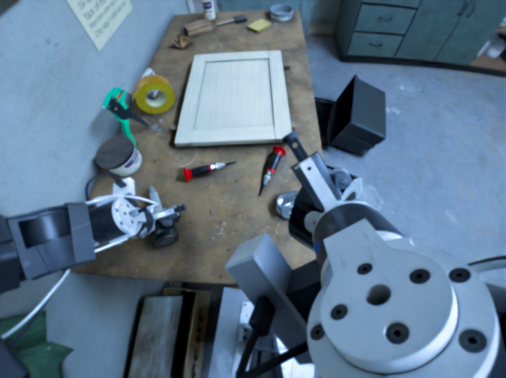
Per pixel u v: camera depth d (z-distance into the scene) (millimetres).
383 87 1974
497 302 71
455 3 1481
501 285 68
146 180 597
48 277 455
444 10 1549
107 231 291
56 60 463
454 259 59
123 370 699
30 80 405
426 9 1569
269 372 332
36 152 432
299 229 255
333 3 2132
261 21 973
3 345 135
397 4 1572
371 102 1472
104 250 507
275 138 604
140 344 690
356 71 2093
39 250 211
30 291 408
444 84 1997
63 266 224
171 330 932
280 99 676
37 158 435
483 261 78
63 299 491
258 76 743
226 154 629
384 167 1558
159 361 814
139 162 611
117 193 374
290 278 128
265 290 118
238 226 527
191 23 943
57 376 368
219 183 585
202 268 484
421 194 1446
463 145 1635
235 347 705
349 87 1647
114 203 300
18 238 200
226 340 716
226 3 2079
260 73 751
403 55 1975
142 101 650
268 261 119
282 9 1029
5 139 363
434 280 53
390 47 1917
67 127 512
